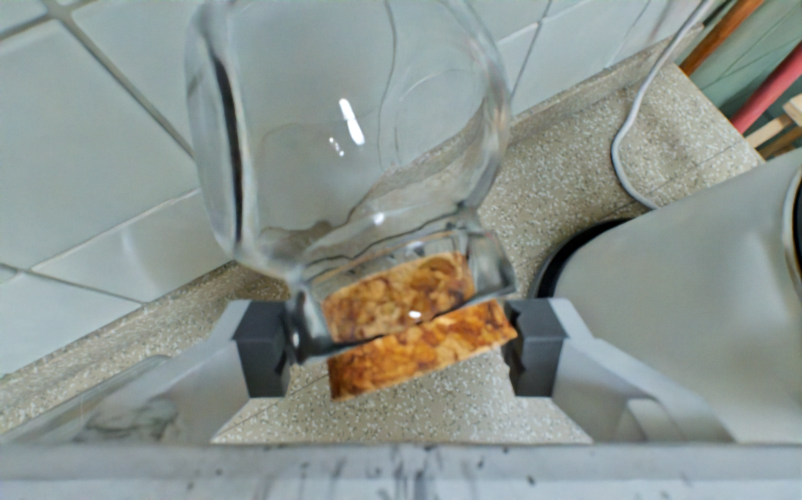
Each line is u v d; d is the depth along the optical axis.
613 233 0.281
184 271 0.294
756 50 0.617
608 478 0.050
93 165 0.172
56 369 0.315
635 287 0.220
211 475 0.051
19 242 0.189
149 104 0.164
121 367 0.343
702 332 0.179
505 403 0.327
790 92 1.078
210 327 0.350
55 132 0.150
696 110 0.398
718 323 0.170
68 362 0.314
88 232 0.206
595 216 0.370
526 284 0.354
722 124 0.393
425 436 0.321
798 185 0.147
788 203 0.147
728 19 0.391
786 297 0.144
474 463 0.053
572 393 0.088
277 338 0.090
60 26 0.122
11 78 0.127
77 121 0.151
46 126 0.147
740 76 0.725
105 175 0.180
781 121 0.758
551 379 0.092
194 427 0.083
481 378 0.332
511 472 0.051
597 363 0.080
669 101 0.402
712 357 0.178
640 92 0.379
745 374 0.166
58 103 0.142
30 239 0.191
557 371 0.090
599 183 0.379
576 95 0.361
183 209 0.230
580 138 0.393
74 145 0.159
